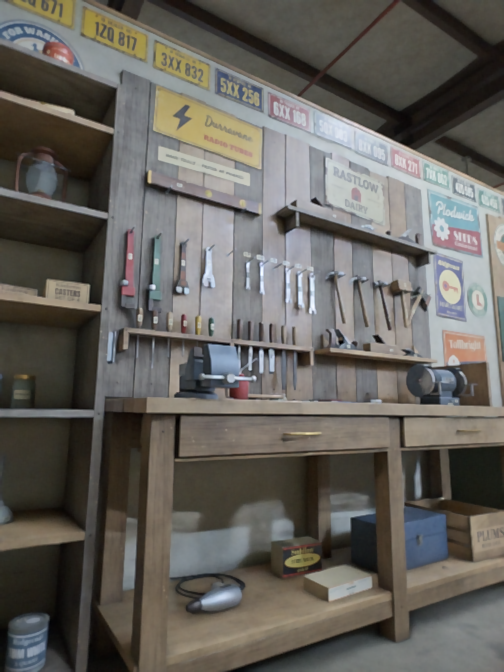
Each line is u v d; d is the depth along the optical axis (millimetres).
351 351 2337
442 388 2362
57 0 1923
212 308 2086
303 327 2355
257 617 1493
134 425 1788
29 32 1840
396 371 2687
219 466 2011
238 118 2329
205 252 2110
